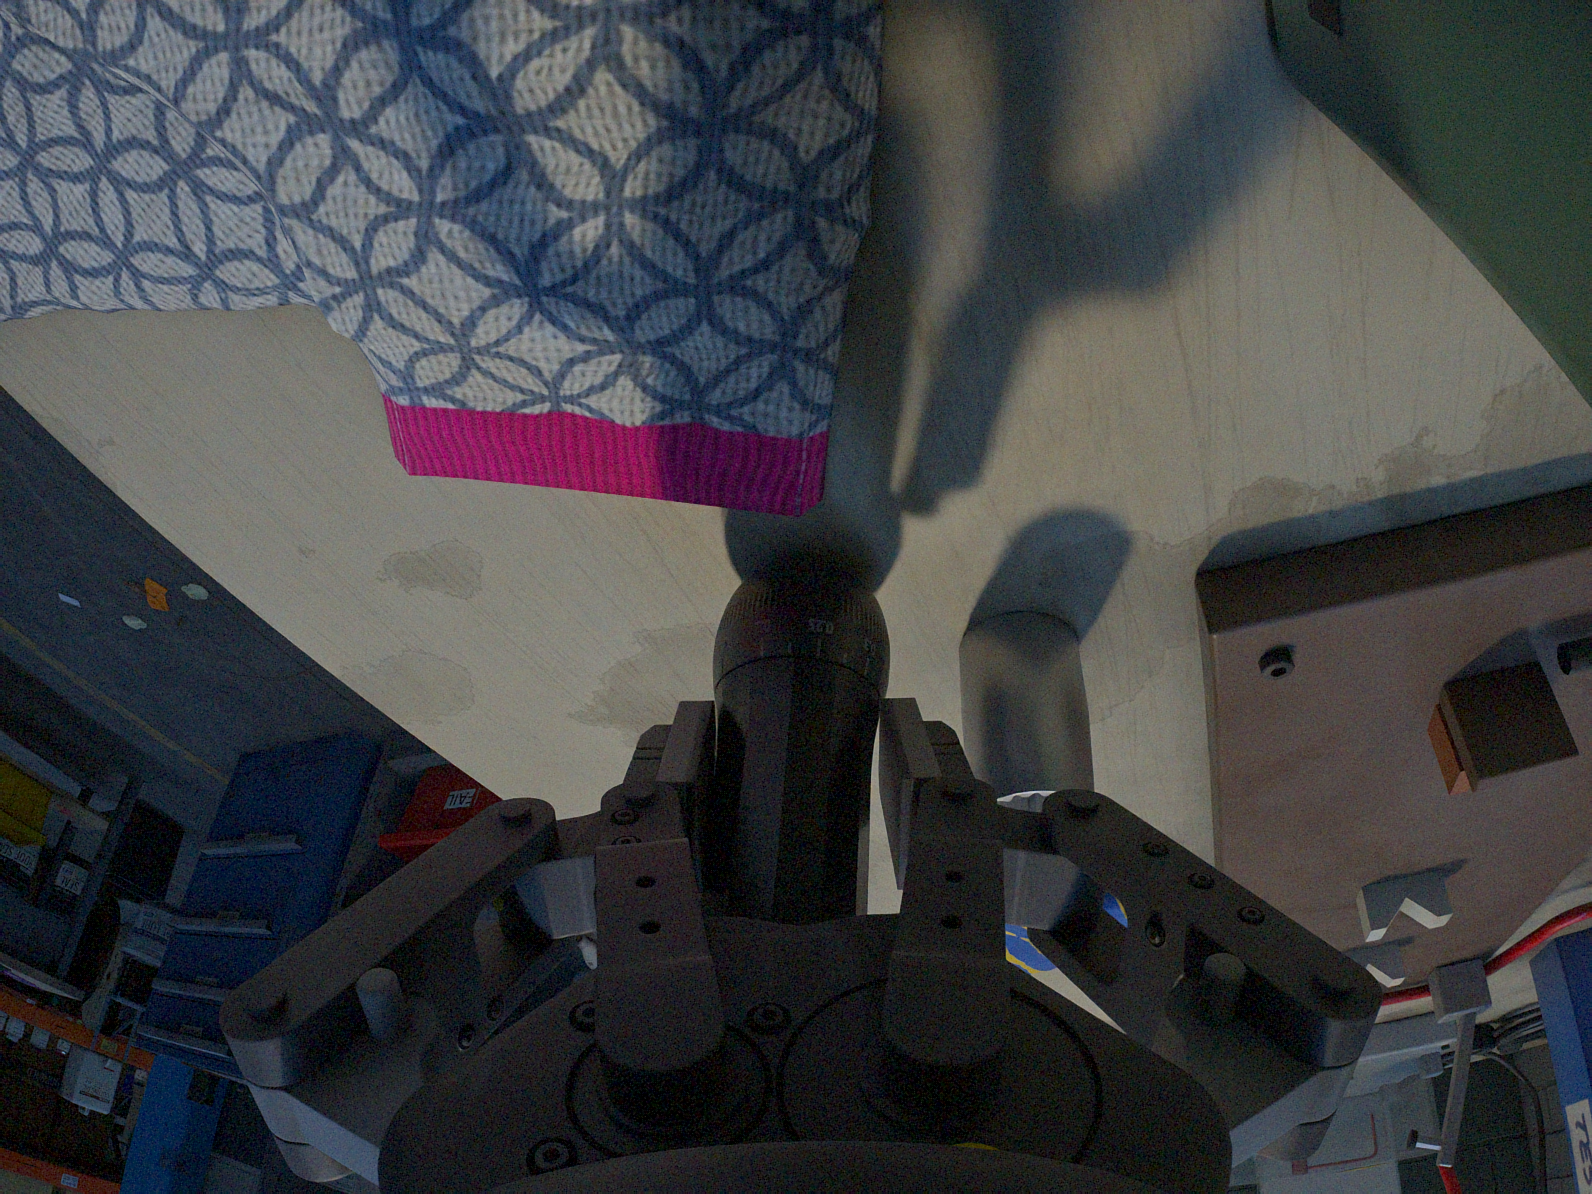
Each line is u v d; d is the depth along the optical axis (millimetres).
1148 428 155
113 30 83
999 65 106
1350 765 218
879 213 126
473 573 201
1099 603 197
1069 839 119
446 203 109
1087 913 124
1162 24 98
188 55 88
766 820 145
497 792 298
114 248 119
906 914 93
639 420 151
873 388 153
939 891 97
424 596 209
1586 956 419
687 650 221
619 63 95
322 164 103
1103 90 107
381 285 120
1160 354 142
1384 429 149
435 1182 62
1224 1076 81
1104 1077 75
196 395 157
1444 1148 347
